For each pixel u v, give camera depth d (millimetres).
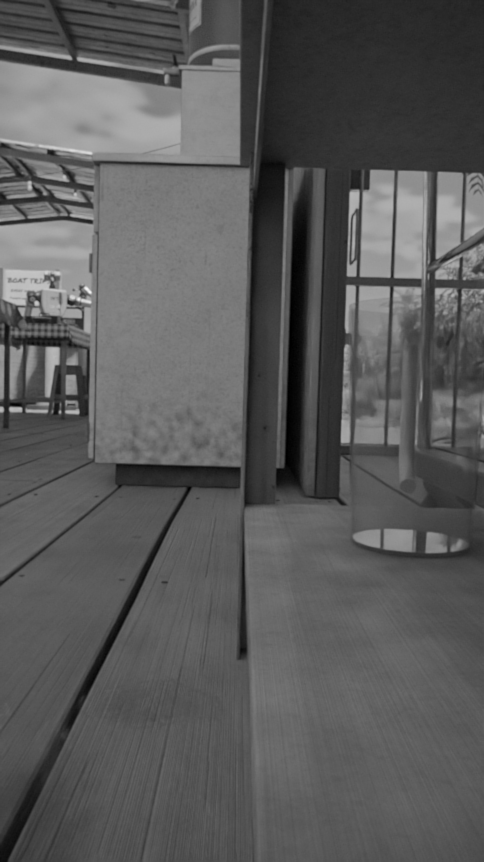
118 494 1771
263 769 210
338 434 1777
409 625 347
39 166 8951
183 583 969
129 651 711
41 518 1425
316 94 538
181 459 1903
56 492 1781
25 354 6732
